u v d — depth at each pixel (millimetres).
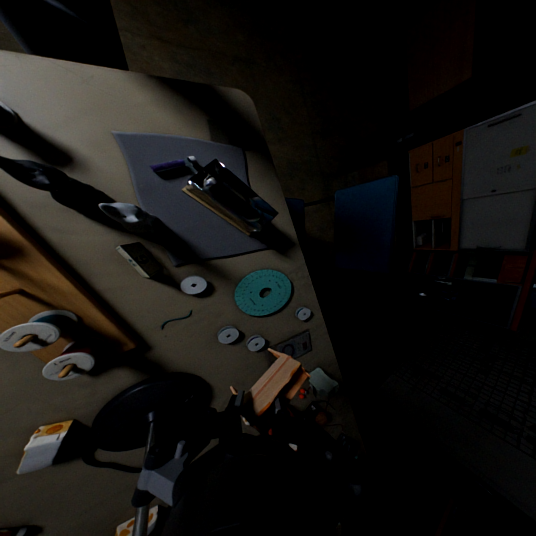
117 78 236
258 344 411
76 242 241
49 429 250
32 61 200
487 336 2591
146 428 288
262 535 52
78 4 206
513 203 1442
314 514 63
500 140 1338
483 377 2164
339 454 110
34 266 212
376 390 2289
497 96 3221
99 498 303
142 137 257
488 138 1377
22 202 212
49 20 212
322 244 1505
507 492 1360
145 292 291
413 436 1861
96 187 242
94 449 289
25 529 255
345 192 600
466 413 1869
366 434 2593
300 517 60
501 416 1787
